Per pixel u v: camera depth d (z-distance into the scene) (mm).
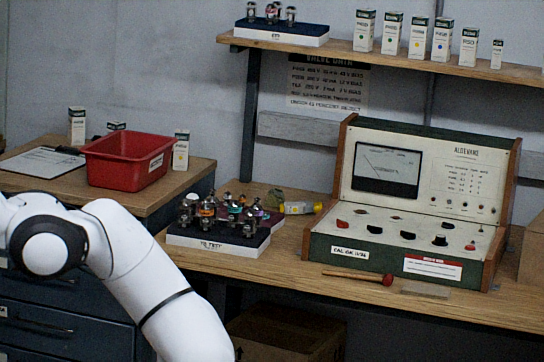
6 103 4091
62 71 4002
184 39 3838
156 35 3864
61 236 1821
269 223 3381
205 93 3863
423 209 3389
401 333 3864
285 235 3392
